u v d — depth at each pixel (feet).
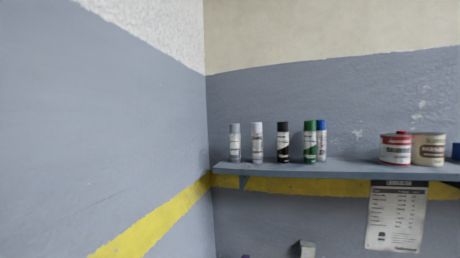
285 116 2.780
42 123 0.834
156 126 1.879
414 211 2.122
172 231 2.085
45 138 0.848
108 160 1.264
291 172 2.025
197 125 2.934
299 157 2.691
